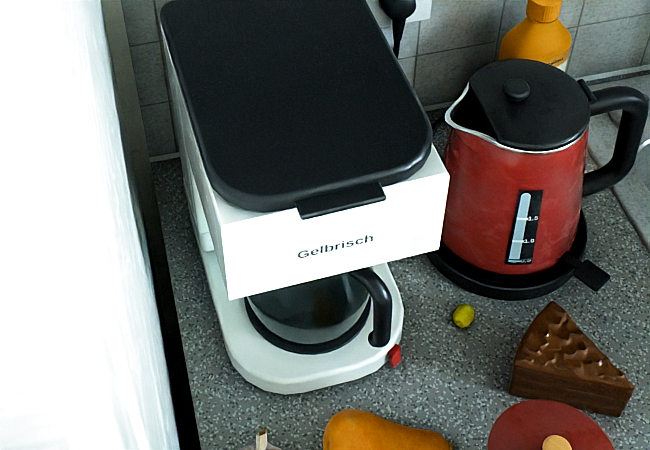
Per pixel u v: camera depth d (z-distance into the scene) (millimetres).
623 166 1057
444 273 1081
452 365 1012
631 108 987
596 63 1252
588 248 1094
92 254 323
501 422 834
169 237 1156
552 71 991
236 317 1034
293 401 1000
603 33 1215
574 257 1042
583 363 931
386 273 1054
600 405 949
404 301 1068
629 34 1224
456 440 957
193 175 956
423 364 1015
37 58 260
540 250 1020
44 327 228
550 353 941
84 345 248
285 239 813
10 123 188
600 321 1031
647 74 1265
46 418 254
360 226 824
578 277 1026
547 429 824
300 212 769
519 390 971
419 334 1039
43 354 234
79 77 408
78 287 245
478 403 981
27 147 198
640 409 962
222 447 974
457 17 1155
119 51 1119
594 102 967
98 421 268
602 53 1240
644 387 977
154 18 1080
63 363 241
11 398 245
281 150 806
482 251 1034
